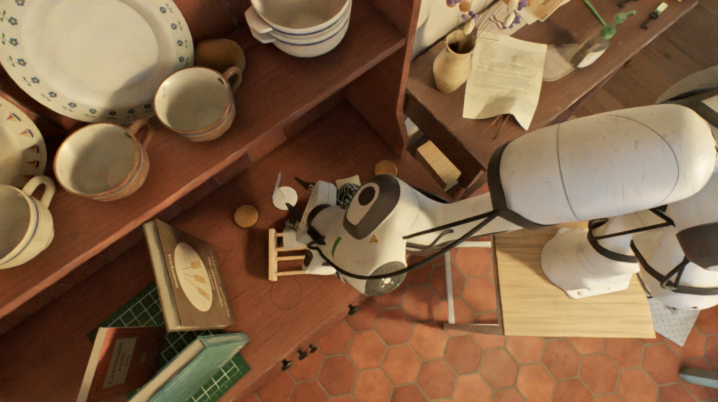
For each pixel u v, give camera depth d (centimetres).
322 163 91.8
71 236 47.8
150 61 49.2
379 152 92.6
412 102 111.7
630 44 109.1
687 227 36.9
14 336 80.1
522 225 42.5
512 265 96.3
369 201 52.8
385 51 56.4
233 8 54.4
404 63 62.6
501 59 107.7
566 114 170.7
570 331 91.5
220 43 50.7
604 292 93.4
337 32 49.5
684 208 37.0
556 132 37.7
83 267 79.7
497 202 41.3
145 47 47.8
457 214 56.7
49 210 48.9
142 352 71.9
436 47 109.2
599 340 160.5
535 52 108.4
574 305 93.3
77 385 77.2
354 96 90.9
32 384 77.3
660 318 162.6
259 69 55.3
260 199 89.0
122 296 82.4
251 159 89.6
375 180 54.2
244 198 89.1
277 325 80.5
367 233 52.5
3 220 46.8
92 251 47.8
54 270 46.6
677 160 31.2
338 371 157.0
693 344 160.0
